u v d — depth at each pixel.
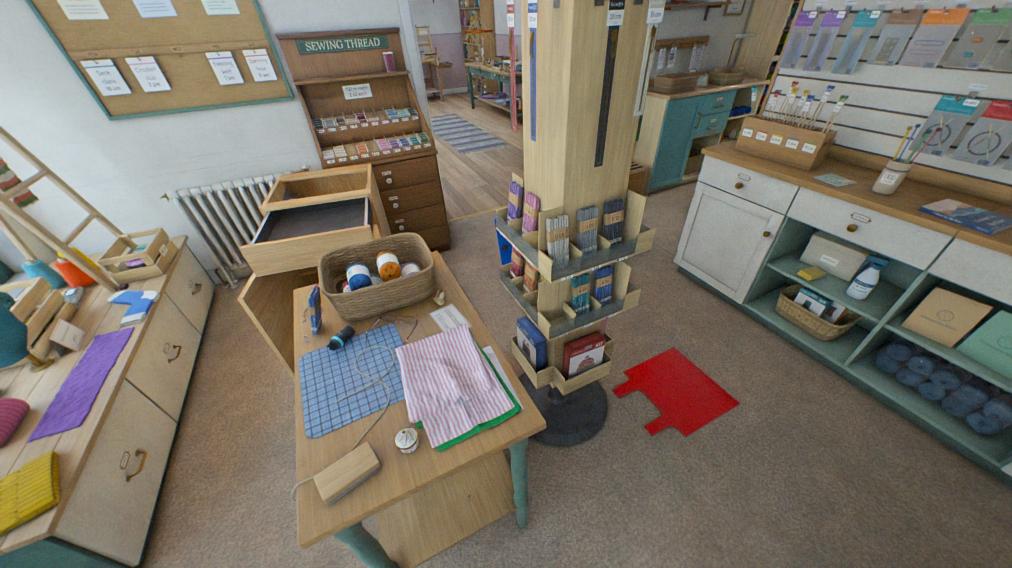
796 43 1.747
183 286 2.059
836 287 1.754
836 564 1.211
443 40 7.595
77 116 1.869
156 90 1.922
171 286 1.942
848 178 1.620
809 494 1.384
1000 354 1.318
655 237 2.934
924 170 1.544
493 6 6.619
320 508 0.717
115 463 1.248
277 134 2.292
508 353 1.999
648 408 1.700
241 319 2.300
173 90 1.966
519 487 1.080
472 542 1.296
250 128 2.214
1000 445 1.411
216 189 2.226
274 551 1.294
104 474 1.194
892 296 1.688
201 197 2.208
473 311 1.170
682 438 1.578
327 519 0.701
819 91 1.783
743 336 2.042
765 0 3.268
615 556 1.249
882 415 1.633
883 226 1.432
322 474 0.738
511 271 1.340
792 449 1.524
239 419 1.725
